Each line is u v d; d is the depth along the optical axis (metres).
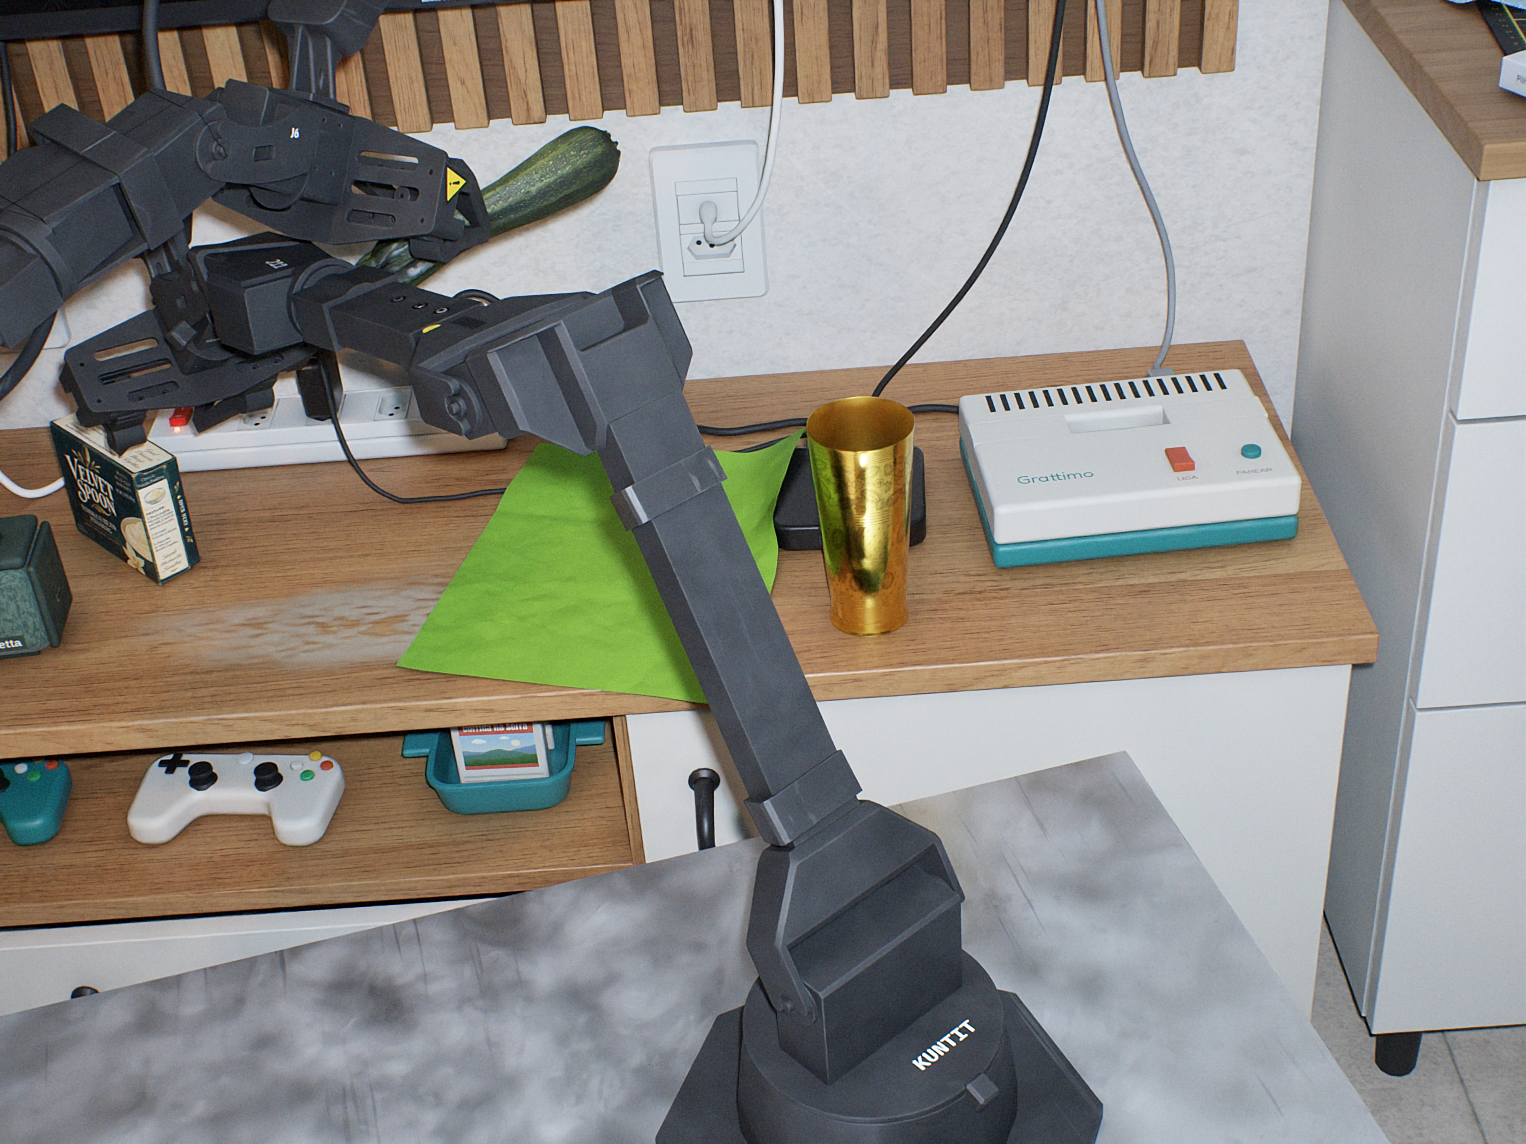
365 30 1.037
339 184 1.056
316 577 1.405
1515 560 1.303
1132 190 1.532
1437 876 1.454
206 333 1.199
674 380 0.908
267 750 1.534
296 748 1.534
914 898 0.959
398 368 1.599
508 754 1.452
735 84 1.465
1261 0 1.454
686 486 0.901
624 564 1.392
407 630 1.347
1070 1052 1.060
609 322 0.919
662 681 1.282
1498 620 1.329
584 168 1.175
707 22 1.425
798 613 1.333
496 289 1.564
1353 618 1.289
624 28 1.426
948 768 1.340
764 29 1.429
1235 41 1.443
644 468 0.897
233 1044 1.104
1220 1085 1.036
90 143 0.939
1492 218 1.170
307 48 1.035
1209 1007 1.079
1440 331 1.259
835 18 1.440
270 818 1.470
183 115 0.952
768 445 1.498
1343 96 1.433
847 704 1.308
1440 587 1.313
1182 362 1.567
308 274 1.082
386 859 1.426
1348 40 1.411
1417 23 1.291
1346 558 1.511
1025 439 1.391
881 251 1.555
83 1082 1.089
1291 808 1.367
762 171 1.516
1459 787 1.408
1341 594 1.310
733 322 1.585
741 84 1.451
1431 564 1.314
